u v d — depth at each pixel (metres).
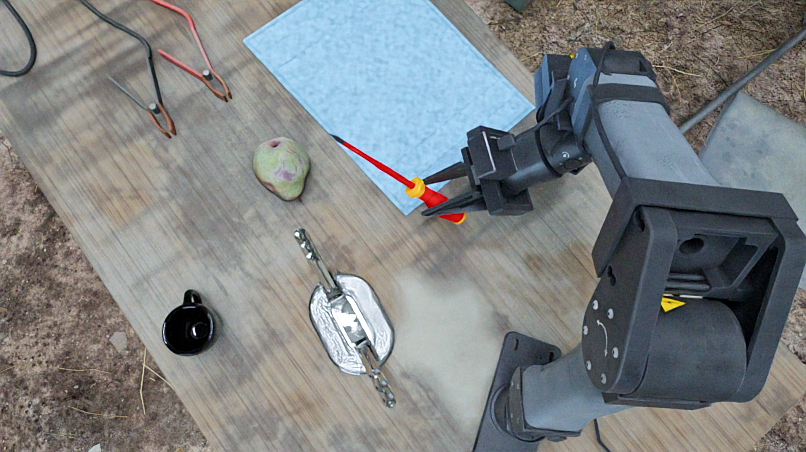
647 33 1.705
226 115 0.750
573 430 0.504
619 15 1.719
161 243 0.698
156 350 0.663
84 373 1.363
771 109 1.622
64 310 1.402
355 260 0.703
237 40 0.783
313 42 0.782
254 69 0.771
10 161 1.503
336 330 0.669
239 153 0.736
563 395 0.422
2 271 1.422
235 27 0.788
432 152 0.744
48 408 1.338
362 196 0.727
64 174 0.717
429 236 0.716
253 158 0.735
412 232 0.717
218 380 0.656
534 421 0.495
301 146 0.743
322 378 0.662
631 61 0.441
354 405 0.655
